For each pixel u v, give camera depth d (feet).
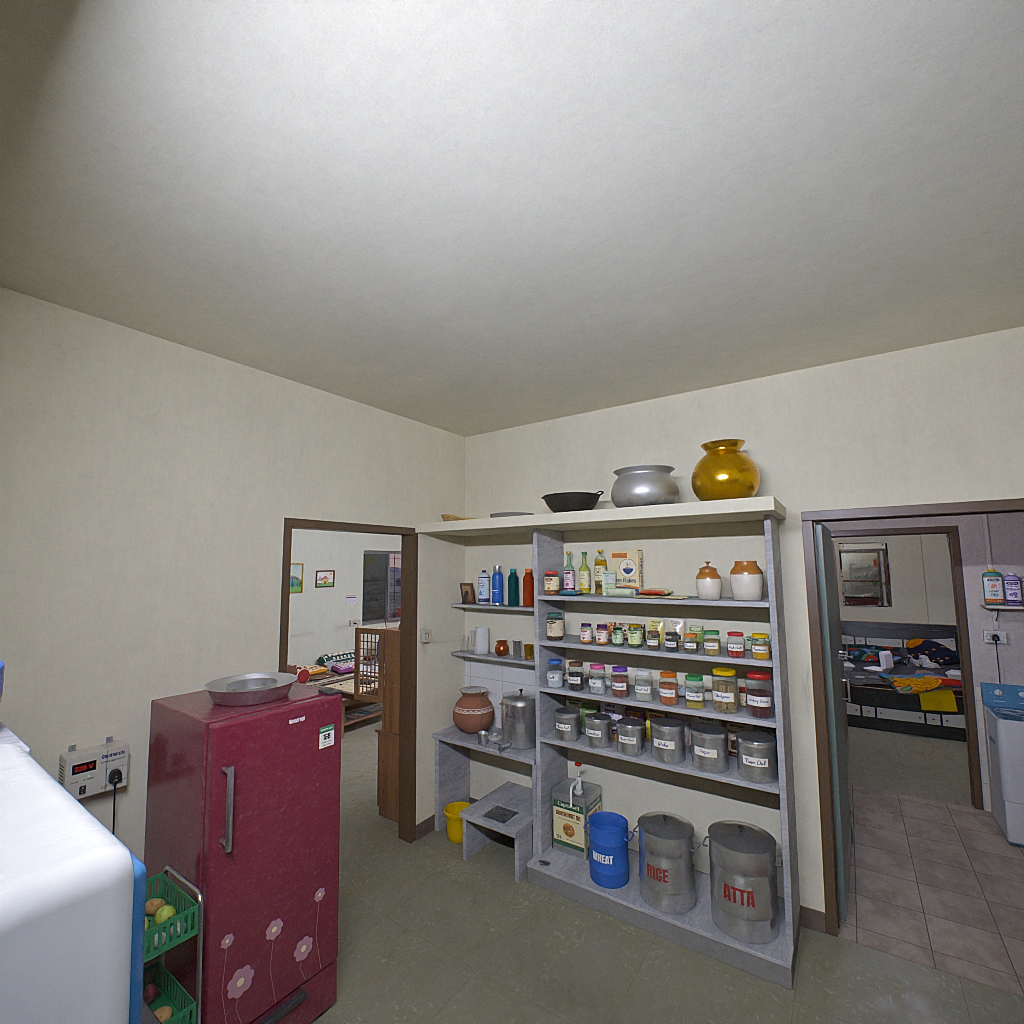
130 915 1.025
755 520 8.830
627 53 3.220
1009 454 6.969
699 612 9.292
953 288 6.024
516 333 7.240
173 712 6.106
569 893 8.692
